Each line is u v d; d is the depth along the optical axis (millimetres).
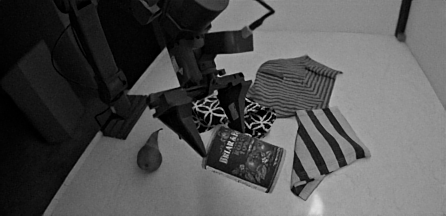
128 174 555
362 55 773
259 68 740
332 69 720
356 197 424
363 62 742
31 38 1882
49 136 1771
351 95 636
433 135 483
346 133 538
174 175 536
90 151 637
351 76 697
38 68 1525
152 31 1711
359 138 526
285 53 847
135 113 685
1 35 1962
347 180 456
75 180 560
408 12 745
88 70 2005
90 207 494
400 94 605
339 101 627
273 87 681
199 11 261
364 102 608
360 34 884
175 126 309
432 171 419
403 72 673
